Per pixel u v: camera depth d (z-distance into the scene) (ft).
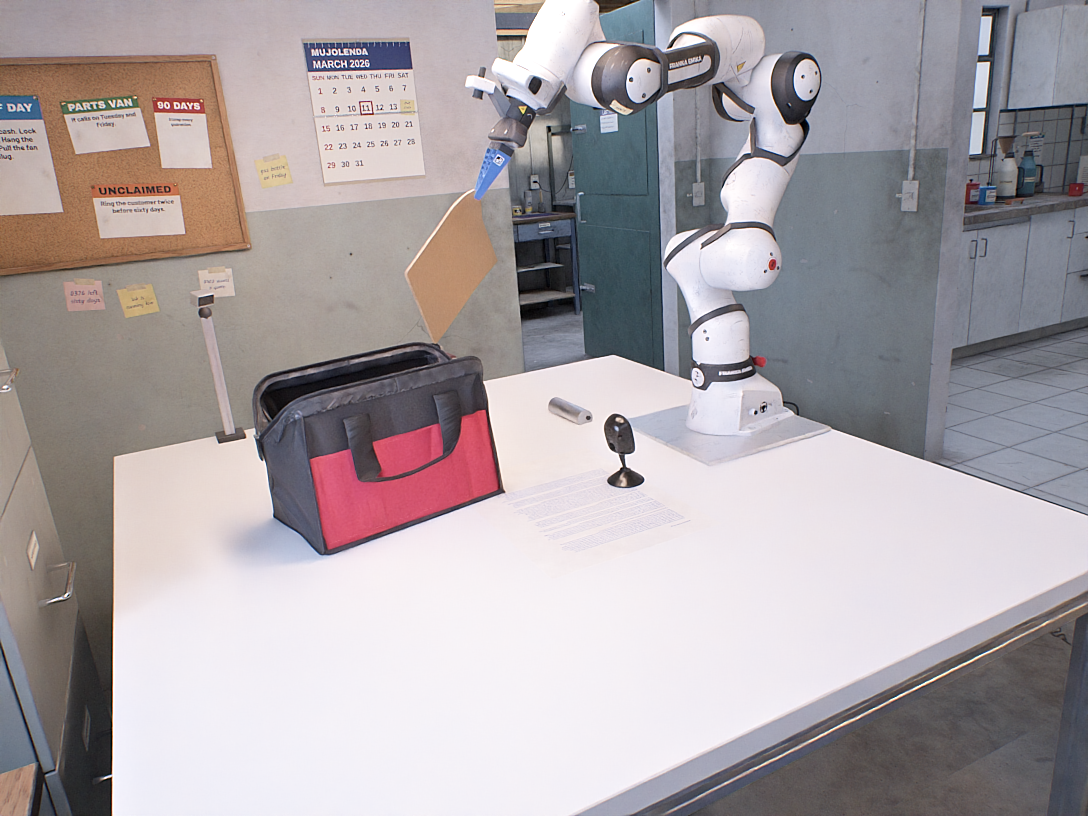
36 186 6.441
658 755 2.550
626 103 4.034
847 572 3.519
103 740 4.577
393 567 3.865
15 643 3.229
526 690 2.906
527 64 4.002
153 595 3.777
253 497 4.833
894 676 2.931
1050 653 7.180
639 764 2.519
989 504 4.040
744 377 5.125
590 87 4.101
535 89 3.959
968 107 10.023
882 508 4.084
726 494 4.381
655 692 2.844
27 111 6.295
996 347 16.716
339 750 2.679
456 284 4.271
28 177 6.403
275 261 7.415
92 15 6.356
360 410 4.016
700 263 4.952
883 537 3.795
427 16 7.472
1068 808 4.066
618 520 4.171
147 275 6.980
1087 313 17.448
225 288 7.282
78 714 4.076
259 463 5.393
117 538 4.416
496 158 4.117
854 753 6.201
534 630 3.268
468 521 4.294
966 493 4.178
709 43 4.313
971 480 4.324
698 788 2.676
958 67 9.781
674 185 14.066
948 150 10.067
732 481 4.541
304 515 4.060
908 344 11.197
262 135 7.106
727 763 2.616
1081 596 3.489
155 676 3.158
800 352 13.153
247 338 7.475
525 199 23.484
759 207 4.866
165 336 7.163
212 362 5.746
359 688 2.989
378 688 2.981
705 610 3.316
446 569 3.808
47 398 6.877
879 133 10.929
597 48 4.095
